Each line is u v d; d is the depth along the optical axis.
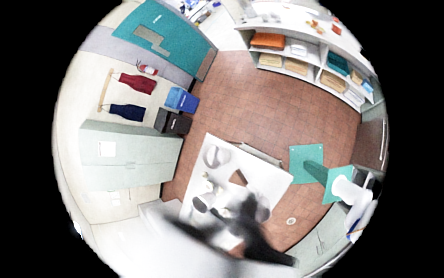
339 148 0.783
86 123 0.537
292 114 1.187
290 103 1.199
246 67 1.540
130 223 1.500
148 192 2.118
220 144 0.666
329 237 0.309
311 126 1.043
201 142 1.890
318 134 0.985
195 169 0.756
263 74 1.394
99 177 0.717
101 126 0.761
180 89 1.500
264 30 0.812
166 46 1.029
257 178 0.540
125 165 1.120
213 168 0.548
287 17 0.354
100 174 0.735
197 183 0.741
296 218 0.985
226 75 1.728
